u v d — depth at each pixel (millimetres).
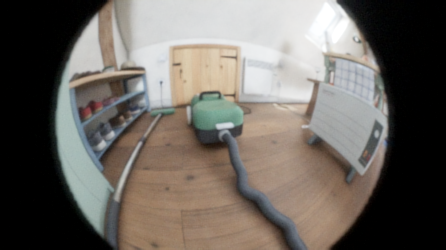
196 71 1016
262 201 223
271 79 1156
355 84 221
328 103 369
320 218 111
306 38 744
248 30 799
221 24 720
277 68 1101
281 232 134
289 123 768
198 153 462
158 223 155
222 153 468
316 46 808
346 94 233
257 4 472
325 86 368
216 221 197
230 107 479
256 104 1240
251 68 1049
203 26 717
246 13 593
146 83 851
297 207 195
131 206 167
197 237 144
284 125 734
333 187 192
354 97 182
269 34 826
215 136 457
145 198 219
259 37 883
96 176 111
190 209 225
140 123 715
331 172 267
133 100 950
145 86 840
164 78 960
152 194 242
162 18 498
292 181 298
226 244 128
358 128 169
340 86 375
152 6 317
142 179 285
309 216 144
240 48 977
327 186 214
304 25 560
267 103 1321
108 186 160
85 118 167
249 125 726
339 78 364
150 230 122
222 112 443
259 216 202
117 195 157
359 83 179
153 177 308
